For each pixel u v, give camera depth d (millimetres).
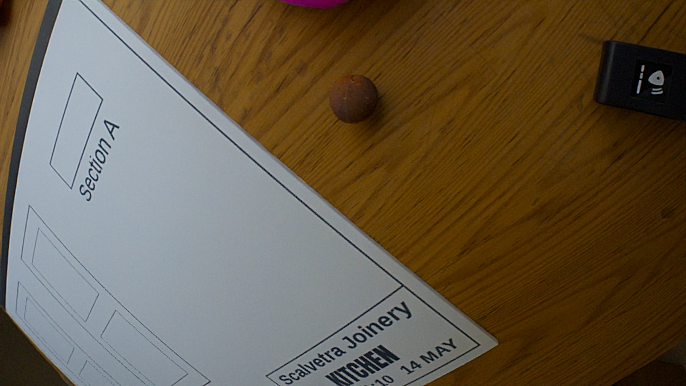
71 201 280
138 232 261
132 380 353
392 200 196
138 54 213
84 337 358
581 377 190
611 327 175
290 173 205
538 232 175
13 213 328
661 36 129
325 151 199
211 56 203
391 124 184
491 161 173
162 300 278
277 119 202
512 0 149
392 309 212
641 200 152
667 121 138
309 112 195
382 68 177
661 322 163
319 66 186
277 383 268
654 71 119
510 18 152
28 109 266
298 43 186
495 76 162
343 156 197
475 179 178
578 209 165
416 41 168
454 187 183
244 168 213
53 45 236
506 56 157
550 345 191
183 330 283
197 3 196
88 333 350
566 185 164
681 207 145
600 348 181
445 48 165
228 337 266
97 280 304
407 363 222
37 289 364
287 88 195
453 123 174
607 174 156
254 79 199
